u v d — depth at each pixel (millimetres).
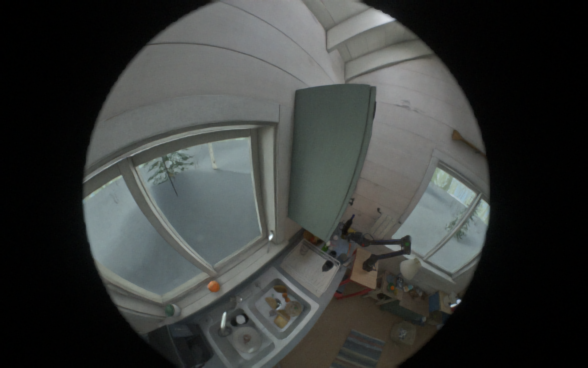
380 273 990
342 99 235
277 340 284
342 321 700
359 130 250
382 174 754
